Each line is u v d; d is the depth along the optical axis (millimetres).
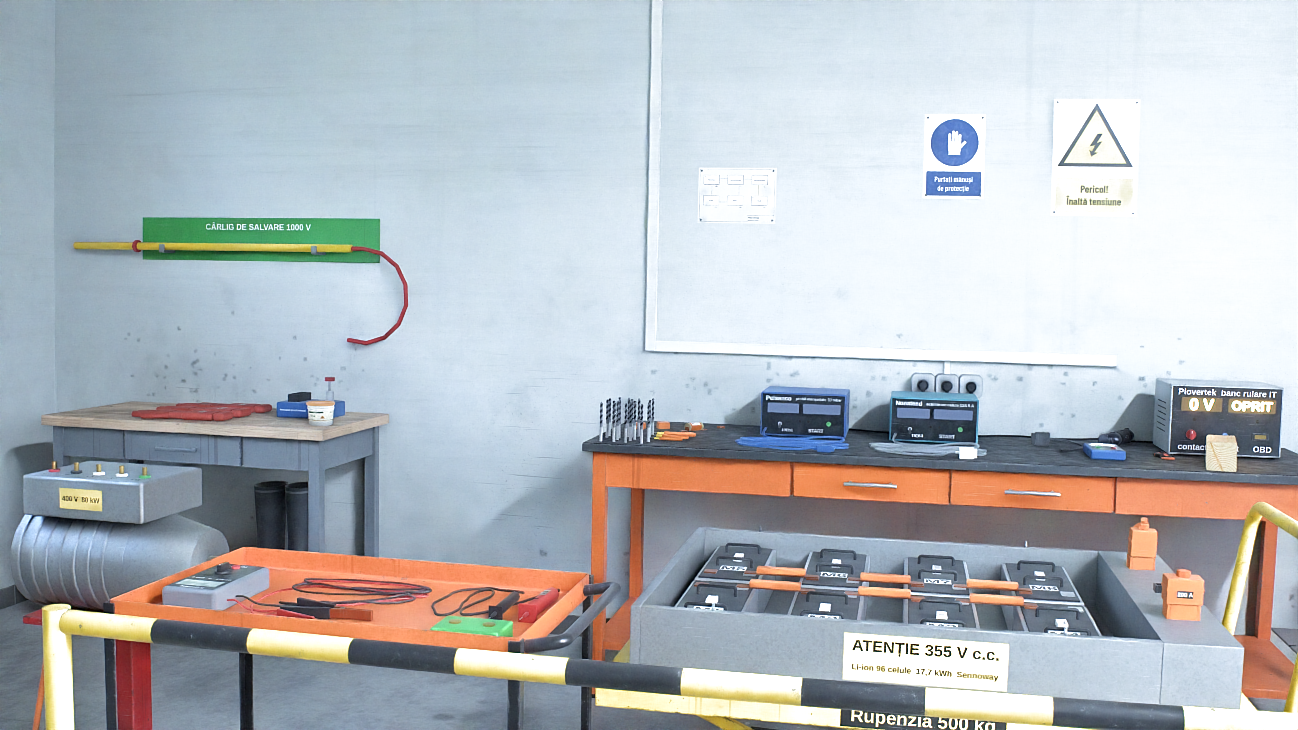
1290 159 4181
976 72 4383
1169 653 2134
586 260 4721
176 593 2149
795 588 2581
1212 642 2139
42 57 5076
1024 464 3745
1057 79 4327
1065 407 4388
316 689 4112
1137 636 2369
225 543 3016
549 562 4823
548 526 4815
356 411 4955
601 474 4052
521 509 4834
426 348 4876
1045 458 3861
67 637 1483
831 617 2399
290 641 1407
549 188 4734
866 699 1271
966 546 2941
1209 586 4319
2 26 4832
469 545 4888
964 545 2942
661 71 4608
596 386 4742
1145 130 4276
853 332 4528
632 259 4683
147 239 5101
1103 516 4382
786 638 2273
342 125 4895
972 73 4386
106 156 5126
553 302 4757
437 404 4881
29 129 5019
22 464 5051
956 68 4397
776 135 4544
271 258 4987
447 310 4849
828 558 2920
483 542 4875
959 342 4452
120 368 5170
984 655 2200
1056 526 4418
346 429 4535
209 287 5059
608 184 4685
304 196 4947
